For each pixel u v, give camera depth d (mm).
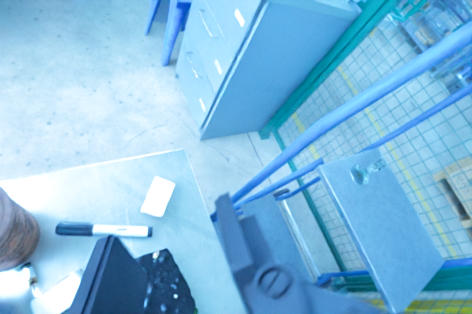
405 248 757
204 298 372
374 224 745
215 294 381
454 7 3587
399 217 812
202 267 392
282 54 1055
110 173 397
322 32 1019
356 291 1273
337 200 726
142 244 370
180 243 394
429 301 971
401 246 753
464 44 309
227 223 81
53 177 359
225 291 389
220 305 377
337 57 1136
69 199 355
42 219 330
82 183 373
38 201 337
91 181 379
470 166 2243
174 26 1455
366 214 750
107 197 379
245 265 64
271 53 1020
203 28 1147
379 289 659
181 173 449
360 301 55
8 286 282
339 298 57
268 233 864
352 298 56
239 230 76
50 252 317
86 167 385
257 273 64
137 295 94
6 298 277
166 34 1512
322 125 423
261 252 76
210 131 1466
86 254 334
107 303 75
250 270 65
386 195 834
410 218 835
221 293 385
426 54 331
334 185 747
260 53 993
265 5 793
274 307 55
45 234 324
